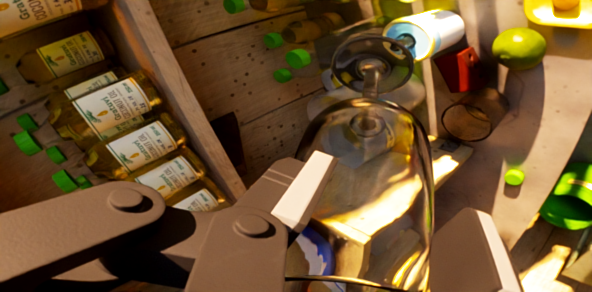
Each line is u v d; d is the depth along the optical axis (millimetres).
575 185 1047
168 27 470
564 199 1234
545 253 1251
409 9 465
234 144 512
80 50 329
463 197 681
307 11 624
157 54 281
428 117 606
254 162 736
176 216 51
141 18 254
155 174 378
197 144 379
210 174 447
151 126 351
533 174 502
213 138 370
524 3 332
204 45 528
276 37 514
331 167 78
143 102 319
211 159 383
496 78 444
